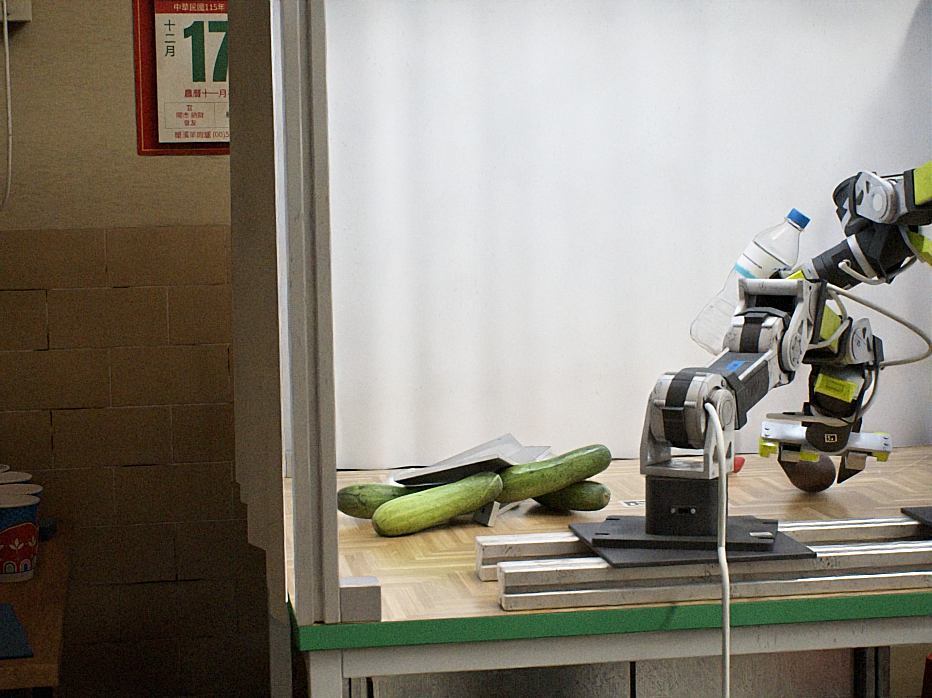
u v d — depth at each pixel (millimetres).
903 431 2741
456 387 2628
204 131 3062
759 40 2651
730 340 1986
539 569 1742
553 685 2826
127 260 3078
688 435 1816
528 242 2616
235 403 2508
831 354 2145
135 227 3077
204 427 3129
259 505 2059
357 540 2097
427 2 2570
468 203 2611
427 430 2629
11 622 2333
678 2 2634
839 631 1794
